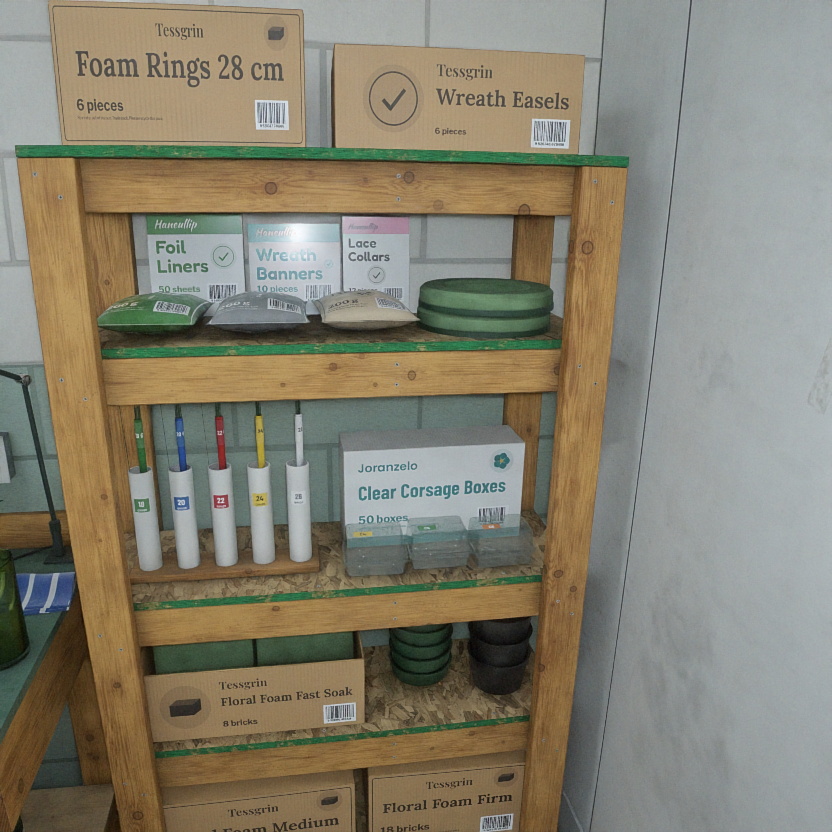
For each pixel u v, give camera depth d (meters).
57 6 1.071
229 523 1.492
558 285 1.721
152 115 1.147
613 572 1.621
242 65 1.151
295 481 1.483
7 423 1.607
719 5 1.125
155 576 1.475
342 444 1.607
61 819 1.755
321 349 1.308
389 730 1.606
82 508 1.287
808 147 0.945
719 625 1.202
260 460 1.477
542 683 1.587
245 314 1.312
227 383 1.301
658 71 1.330
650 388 1.420
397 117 1.216
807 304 0.964
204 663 1.658
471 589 1.525
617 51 1.494
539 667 1.575
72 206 1.128
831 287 0.917
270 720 1.579
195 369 1.283
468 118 1.231
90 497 1.283
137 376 1.269
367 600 1.491
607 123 1.560
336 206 1.235
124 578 1.345
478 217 1.639
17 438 1.621
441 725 1.626
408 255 1.584
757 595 1.096
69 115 1.122
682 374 1.297
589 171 1.248
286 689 1.560
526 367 1.387
